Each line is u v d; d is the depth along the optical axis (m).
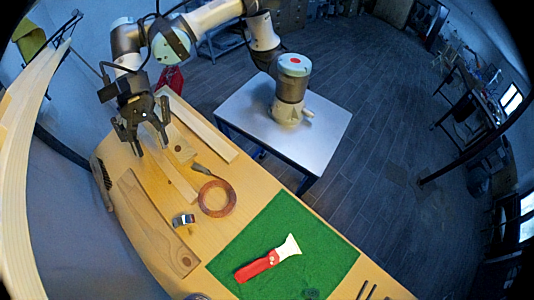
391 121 1.615
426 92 1.954
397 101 1.770
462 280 0.693
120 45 0.202
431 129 1.537
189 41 0.208
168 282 0.349
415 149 1.464
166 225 0.396
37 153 0.186
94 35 0.827
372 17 3.619
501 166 0.639
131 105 0.267
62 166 0.293
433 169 1.357
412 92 1.896
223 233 0.412
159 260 0.374
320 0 2.383
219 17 0.211
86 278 0.164
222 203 0.445
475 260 0.735
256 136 0.531
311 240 0.400
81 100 0.688
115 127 0.269
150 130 0.548
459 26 1.444
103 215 0.383
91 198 0.373
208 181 0.470
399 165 1.386
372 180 1.331
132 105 0.268
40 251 0.089
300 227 0.415
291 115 0.527
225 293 0.346
